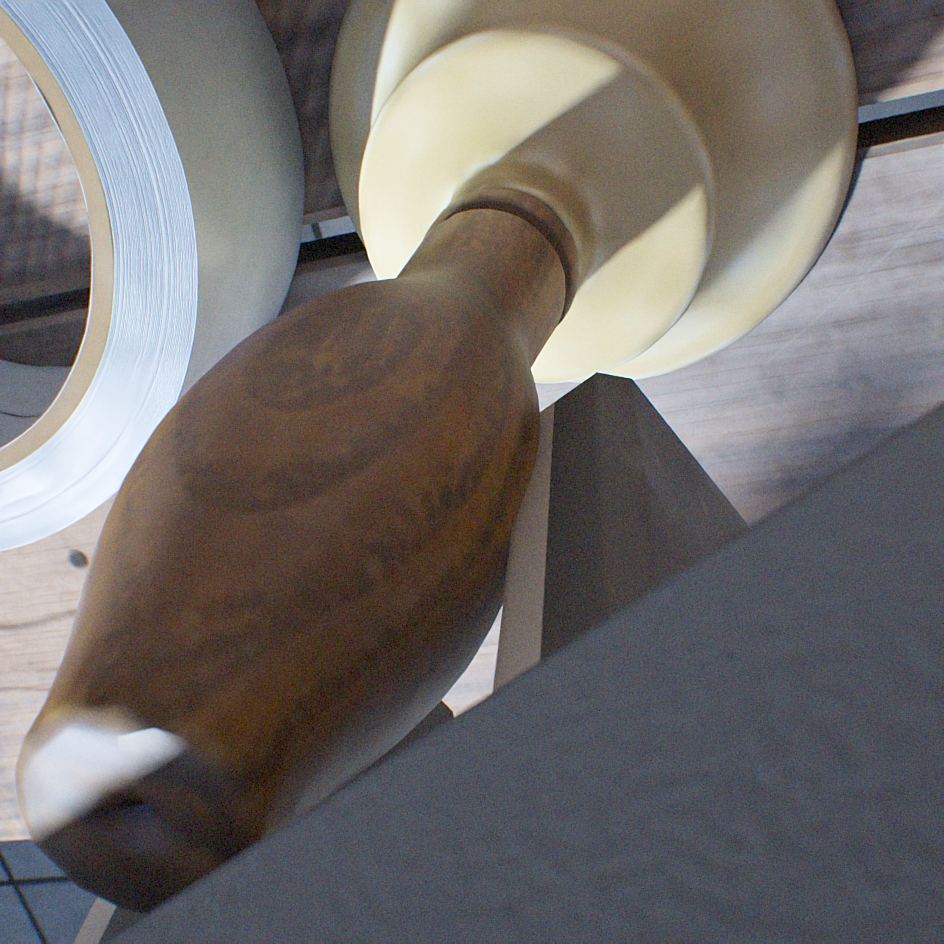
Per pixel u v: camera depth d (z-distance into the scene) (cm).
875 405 21.1
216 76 18.0
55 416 18.6
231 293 18.7
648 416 9.5
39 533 19.6
